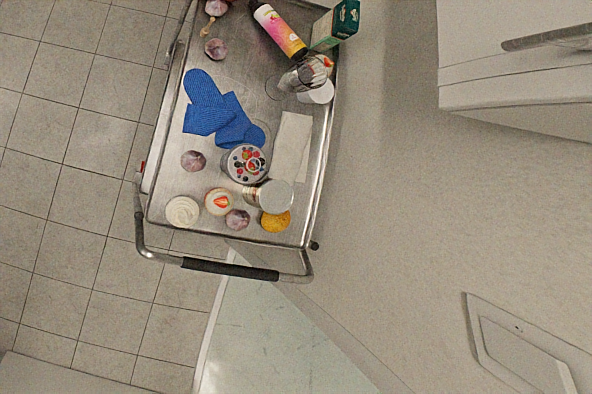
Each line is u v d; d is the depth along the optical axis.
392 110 0.634
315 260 0.739
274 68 0.831
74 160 1.565
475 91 0.300
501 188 0.397
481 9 0.315
